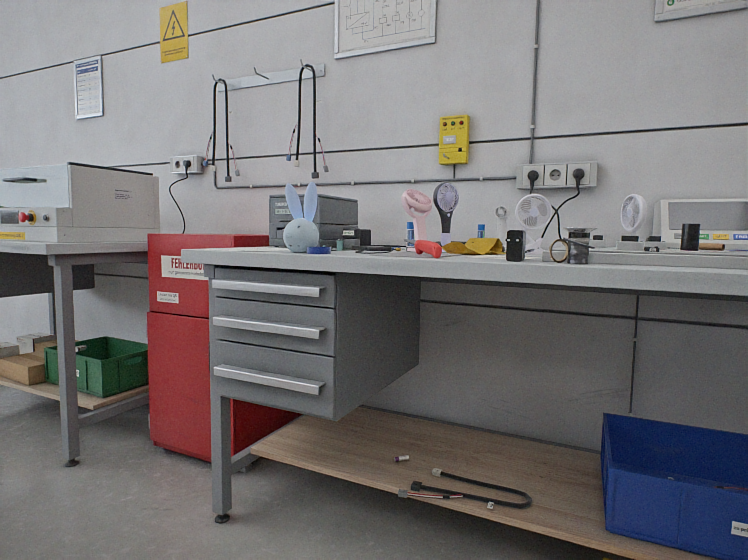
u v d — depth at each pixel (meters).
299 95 2.055
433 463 1.508
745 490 1.341
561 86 1.652
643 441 1.467
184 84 2.414
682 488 1.090
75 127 2.815
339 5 1.994
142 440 2.079
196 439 1.854
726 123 1.460
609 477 1.151
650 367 1.598
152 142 2.545
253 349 1.356
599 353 1.664
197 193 2.431
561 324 1.711
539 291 1.736
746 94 1.432
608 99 1.593
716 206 1.311
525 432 1.797
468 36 1.778
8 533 1.435
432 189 1.884
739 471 1.372
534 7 1.671
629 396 1.633
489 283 1.723
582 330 1.682
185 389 1.860
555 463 1.521
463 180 1.819
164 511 1.560
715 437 1.390
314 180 2.120
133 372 2.149
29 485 1.703
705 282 0.836
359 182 2.012
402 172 1.934
